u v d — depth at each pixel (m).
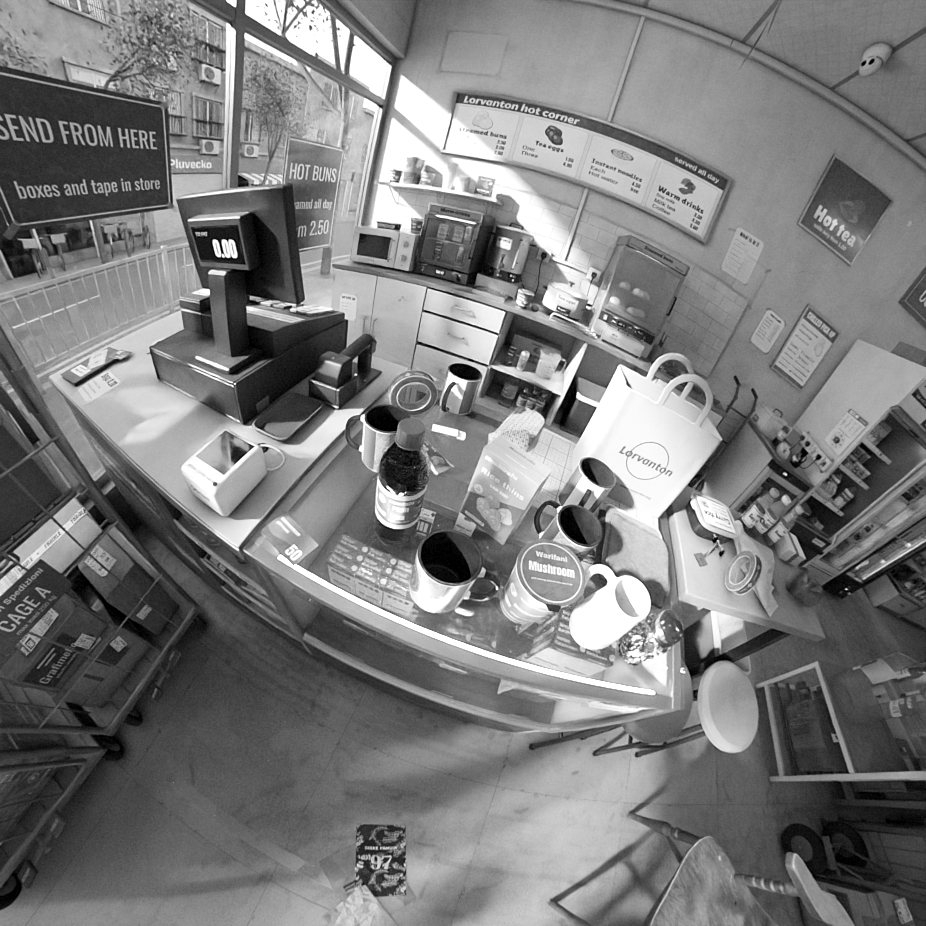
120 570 0.574
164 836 0.382
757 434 1.697
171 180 0.675
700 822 0.621
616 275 1.485
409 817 0.657
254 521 0.453
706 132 0.940
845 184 0.713
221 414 0.601
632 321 1.613
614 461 0.620
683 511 0.710
